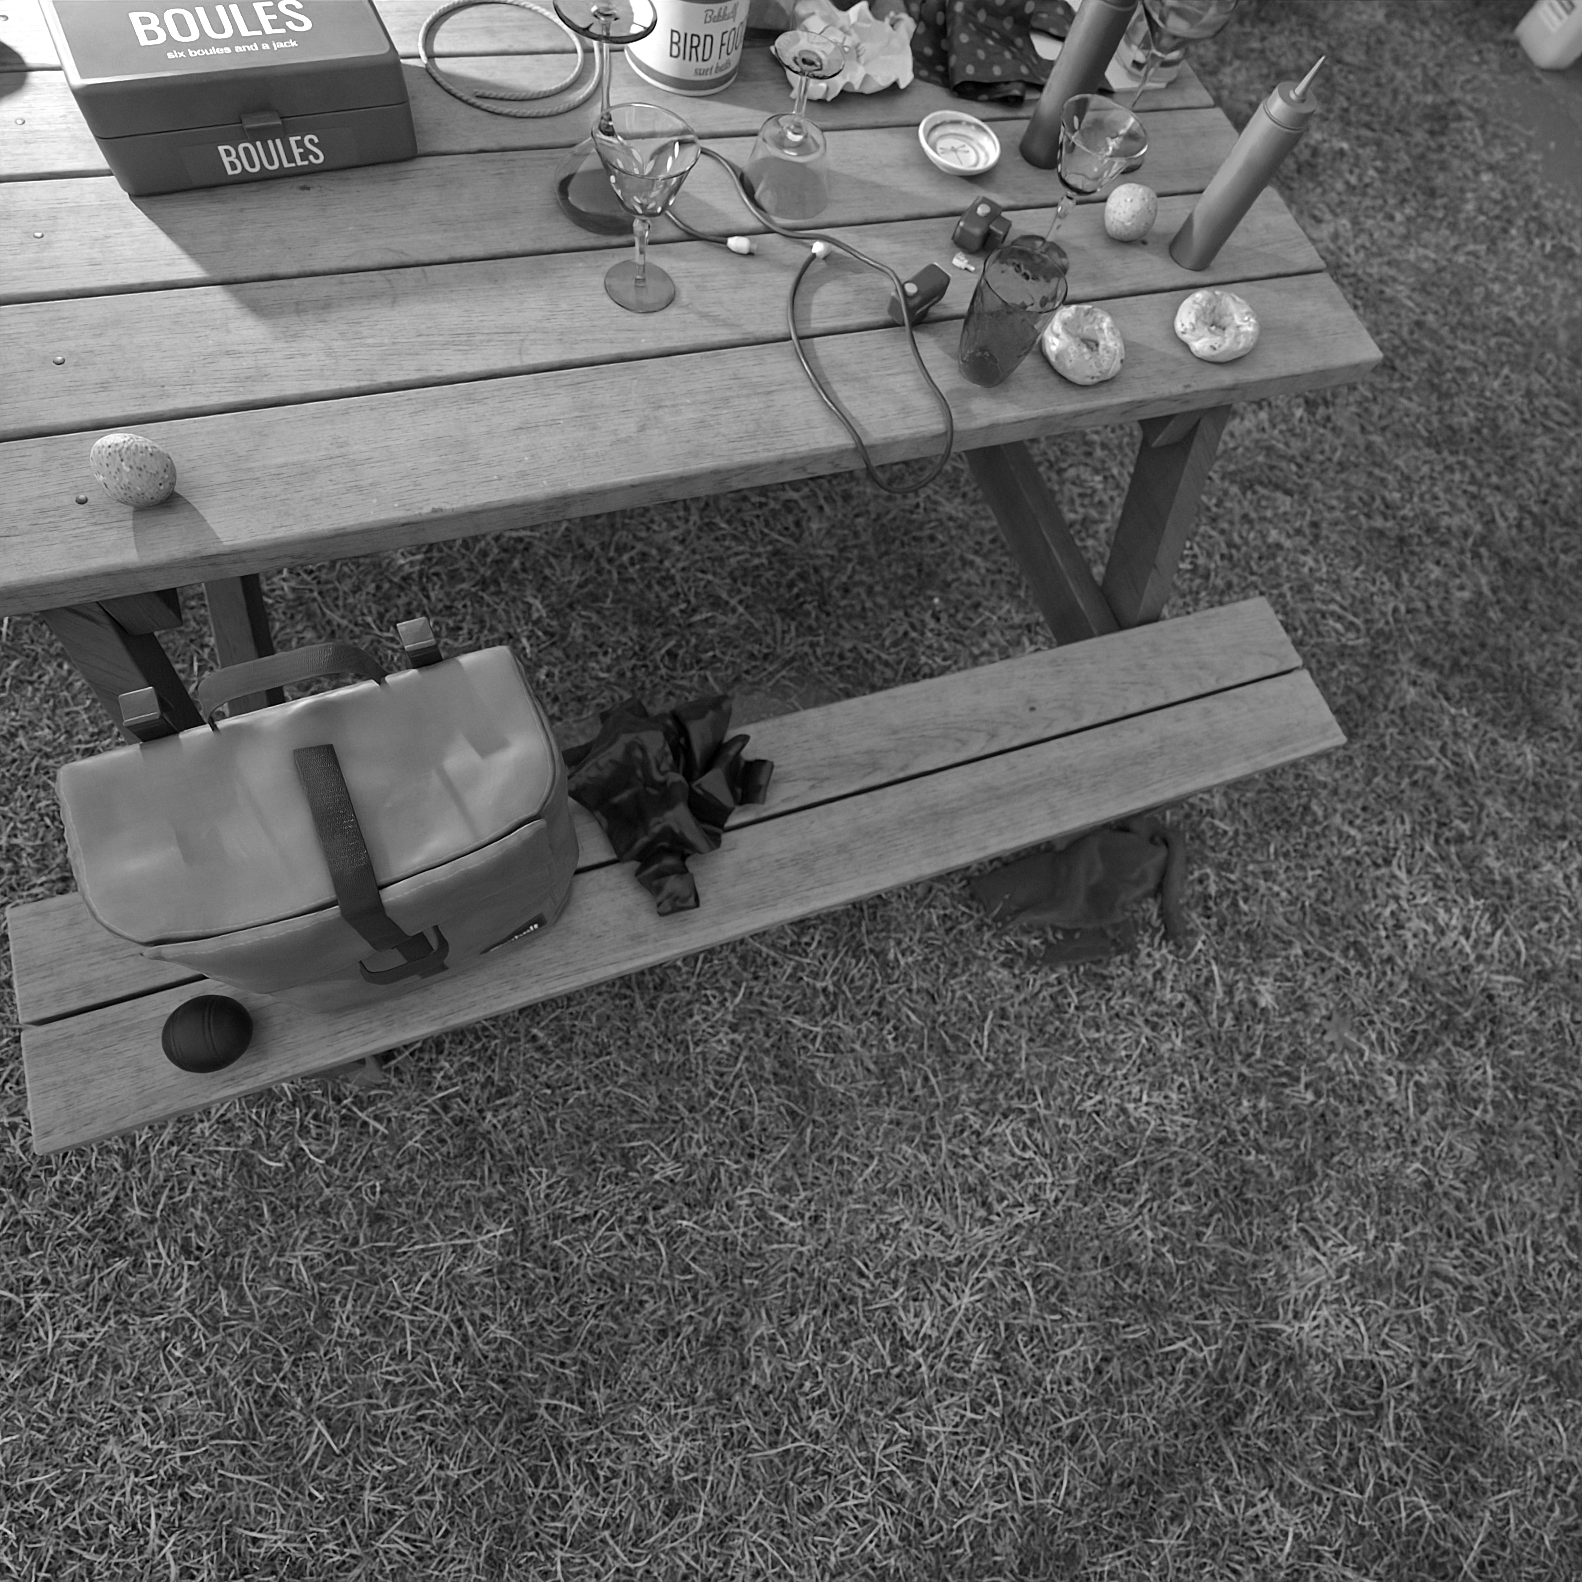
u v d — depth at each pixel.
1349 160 2.448
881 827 1.049
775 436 0.835
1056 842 1.564
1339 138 2.438
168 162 0.783
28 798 1.311
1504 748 1.835
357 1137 1.225
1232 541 1.897
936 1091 1.382
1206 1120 1.443
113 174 0.810
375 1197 1.216
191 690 1.404
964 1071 1.406
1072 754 1.128
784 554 1.687
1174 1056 1.477
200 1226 1.171
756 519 1.703
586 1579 1.110
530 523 0.796
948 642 1.674
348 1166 1.220
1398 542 1.983
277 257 0.805
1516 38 2.801
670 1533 1.144
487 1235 1.202
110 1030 0.841
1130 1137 1.426
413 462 0.758
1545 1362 1.406
